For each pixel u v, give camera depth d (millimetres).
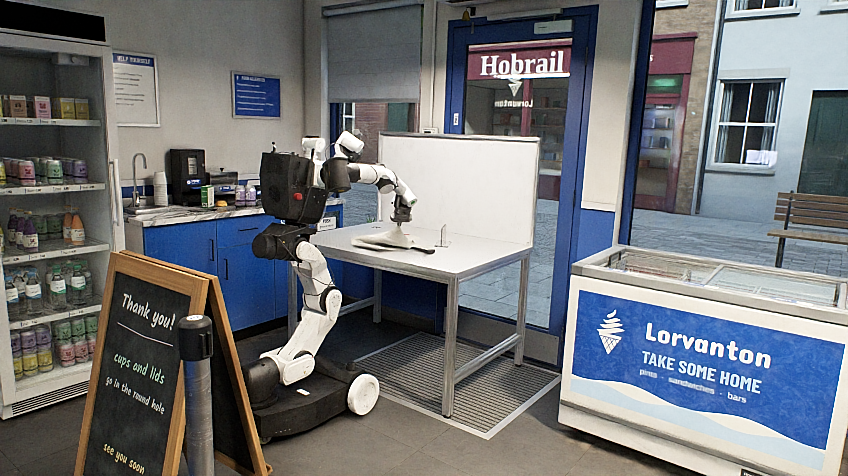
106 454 1843
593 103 3132
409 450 2562
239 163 4167
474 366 2991
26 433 2595
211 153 3973
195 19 3740
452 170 3656
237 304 3659
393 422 2801
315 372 2948
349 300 4526
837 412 2024
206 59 3842
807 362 2060
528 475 2406
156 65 3566
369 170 2628
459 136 3564
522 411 2954
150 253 3144
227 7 3912
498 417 2874
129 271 1853
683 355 2323
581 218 3261
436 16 3682
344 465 2432
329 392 2732
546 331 3502
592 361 2571
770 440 2167
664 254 2887
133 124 3504
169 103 3680
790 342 2084
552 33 3231
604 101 3094
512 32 3382
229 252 3554
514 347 3658
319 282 2803
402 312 4195
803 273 2539
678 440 2371
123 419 1806
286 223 2655
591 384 2589
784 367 2107
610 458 2553
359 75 4229
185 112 3776
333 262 4309
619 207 3181
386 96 4097
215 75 3912
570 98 3216
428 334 4003
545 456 2551
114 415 1838
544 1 3229
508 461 2503
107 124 2796
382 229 3761
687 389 2331
